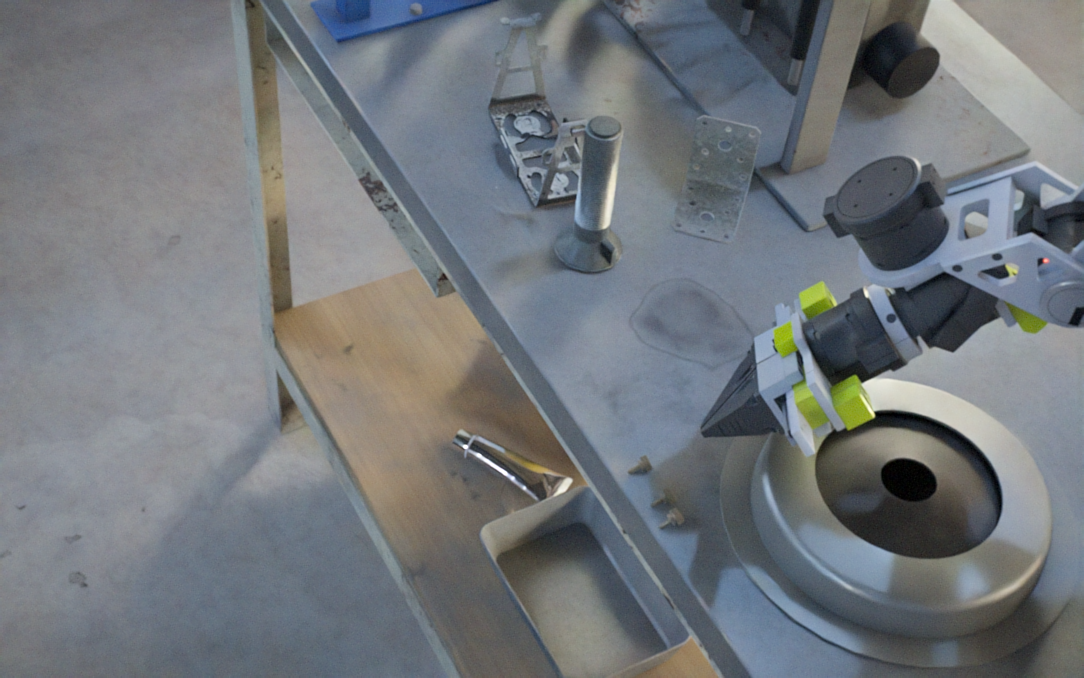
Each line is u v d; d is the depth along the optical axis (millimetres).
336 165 2636
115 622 2040
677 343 1273
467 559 1900
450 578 1881
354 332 2126
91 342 2342
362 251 2509
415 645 2048
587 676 1804
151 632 2033
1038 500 1152
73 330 2355
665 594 1216
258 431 2257
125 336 2355
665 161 1418
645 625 1854
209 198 2560
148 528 2136
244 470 2210
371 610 2077
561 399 1226
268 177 1965
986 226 1392
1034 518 1140
